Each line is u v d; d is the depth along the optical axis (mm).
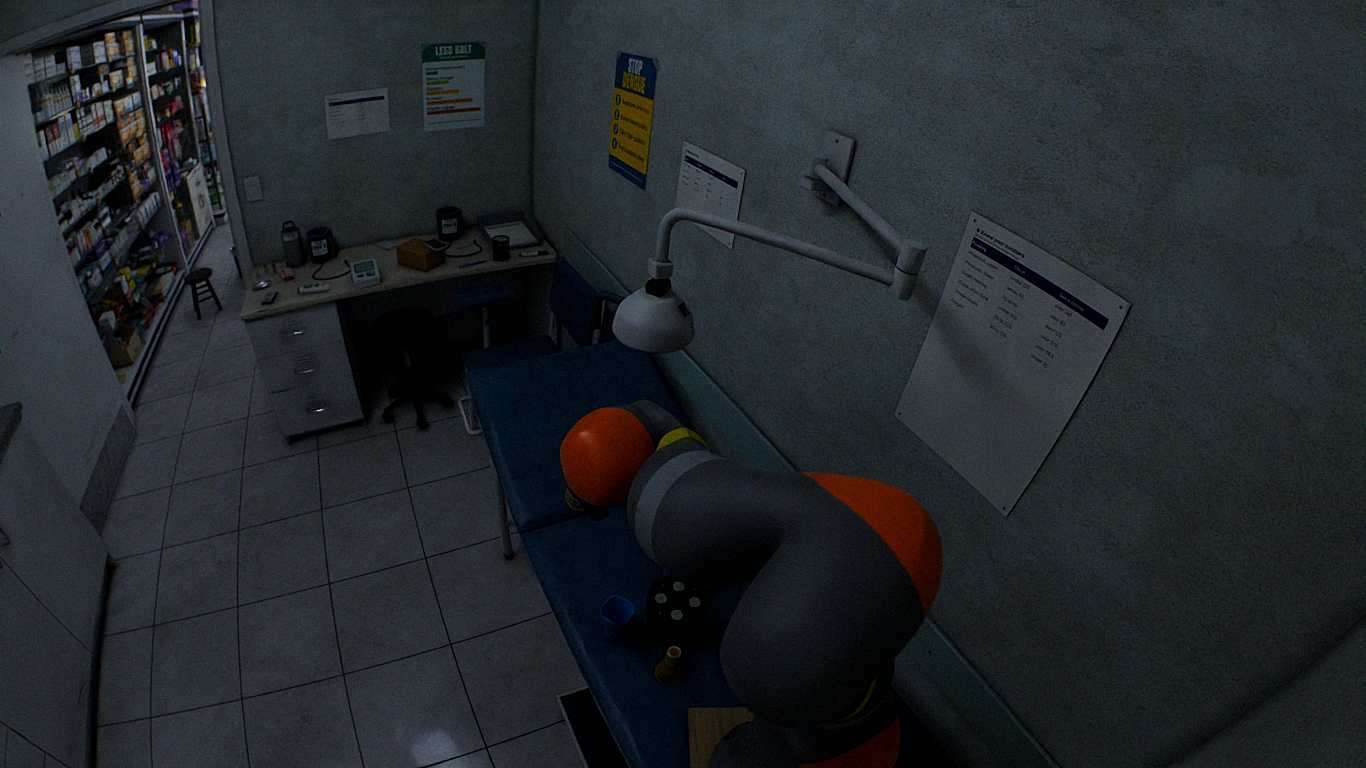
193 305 3325
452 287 2870
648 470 591
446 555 2097
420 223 2620
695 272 1591
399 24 1992
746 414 1523
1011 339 788
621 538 1424
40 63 1322
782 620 385
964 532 947
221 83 1724
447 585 1990
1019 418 802
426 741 1508
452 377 2992
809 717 386
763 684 379
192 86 3602
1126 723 655
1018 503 832
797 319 1252
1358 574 332
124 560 1708
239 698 1446
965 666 964
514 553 2154
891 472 1092
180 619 1599
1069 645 761
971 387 877
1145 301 582
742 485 523
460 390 2912
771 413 1421
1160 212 532
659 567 1367
